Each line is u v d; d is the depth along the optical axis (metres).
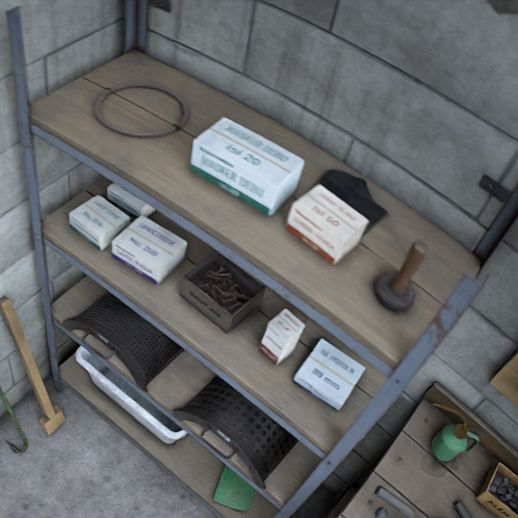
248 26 1.180
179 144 1.269
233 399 1.882
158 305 1.558
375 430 1.841
